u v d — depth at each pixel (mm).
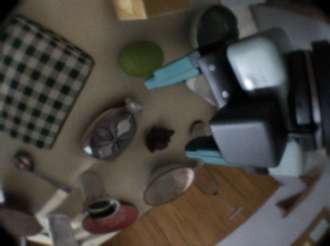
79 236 483
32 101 224
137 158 421
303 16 808
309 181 708
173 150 473
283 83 70
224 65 89
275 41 64
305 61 64
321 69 52
